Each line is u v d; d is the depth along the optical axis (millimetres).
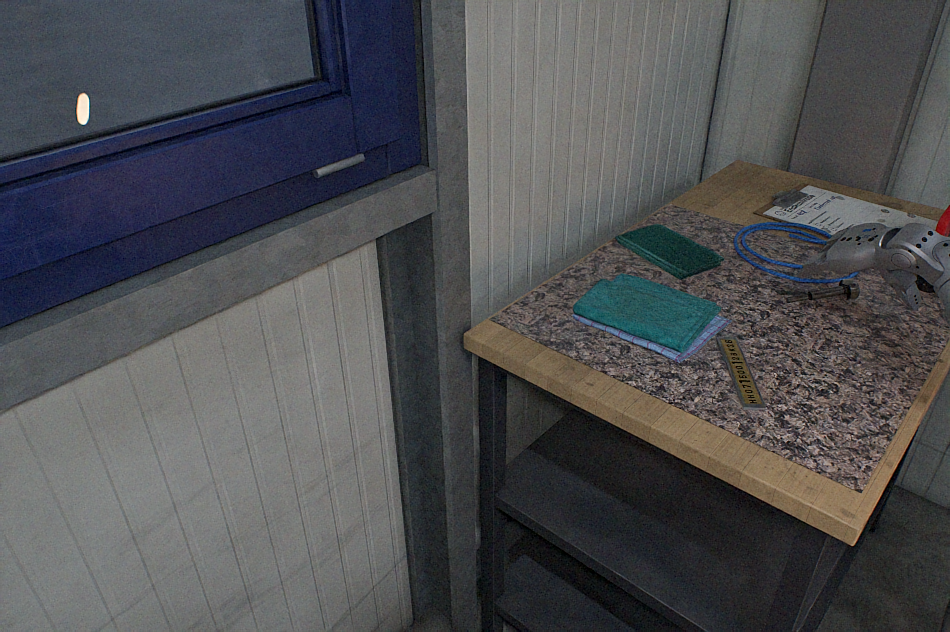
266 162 771
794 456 893
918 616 1660
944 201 1632
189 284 748
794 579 928
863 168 1623
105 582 968
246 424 1059
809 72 1622
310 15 786
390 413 1313
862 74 1546
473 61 1150
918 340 1101
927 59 1533
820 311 1173
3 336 641
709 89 1856
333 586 1369
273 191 811
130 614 1018
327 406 1177
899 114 1535
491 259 1385
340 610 1416
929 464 1914
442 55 901
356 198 891
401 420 1319
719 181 1643
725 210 1510
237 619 1194
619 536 1241
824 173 1685
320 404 1164
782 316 1161
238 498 1098
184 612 1097
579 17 1324
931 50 1531
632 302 1166
